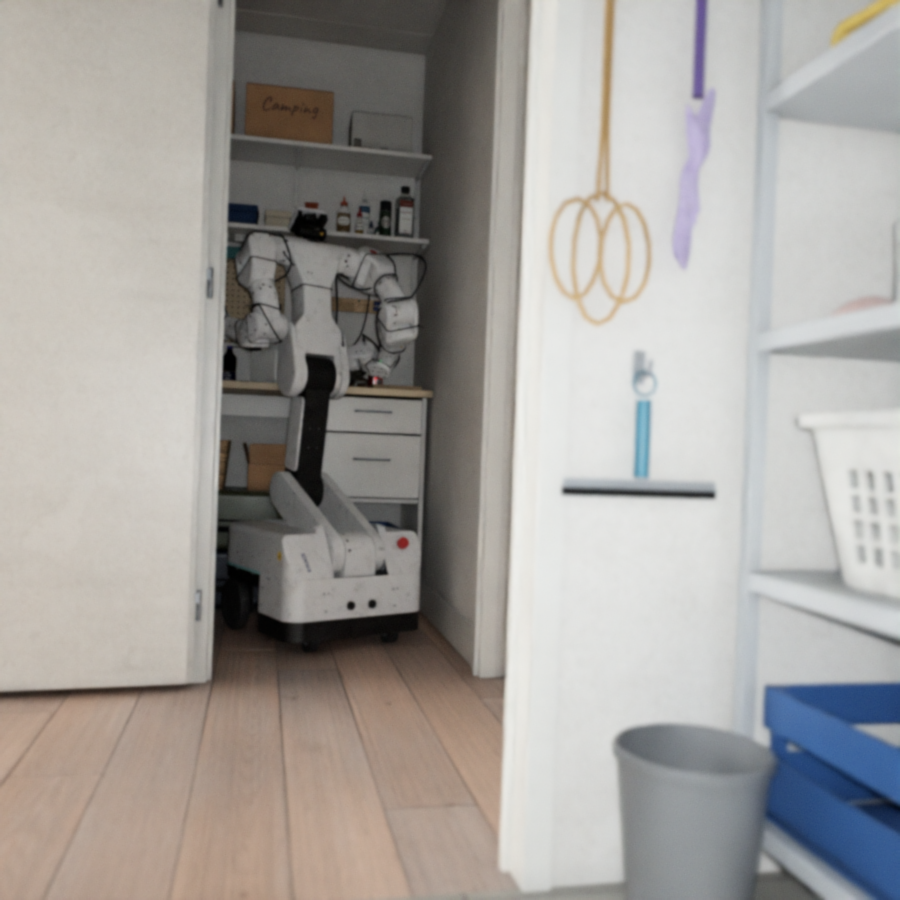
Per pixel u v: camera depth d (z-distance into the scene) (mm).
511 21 2628
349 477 3565
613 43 1356
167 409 2366
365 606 2934
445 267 3466
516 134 2646
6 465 2255
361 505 4079
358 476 3572
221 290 2493
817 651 1476
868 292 1485
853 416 1160
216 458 2497
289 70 3983
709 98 1392
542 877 1371
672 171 1409
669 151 1408
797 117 1398
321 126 3737
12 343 2254
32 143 2259
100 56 2302
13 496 2261
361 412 3571
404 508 3991
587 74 1377
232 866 1421
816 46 1459
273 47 3967
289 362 3148
